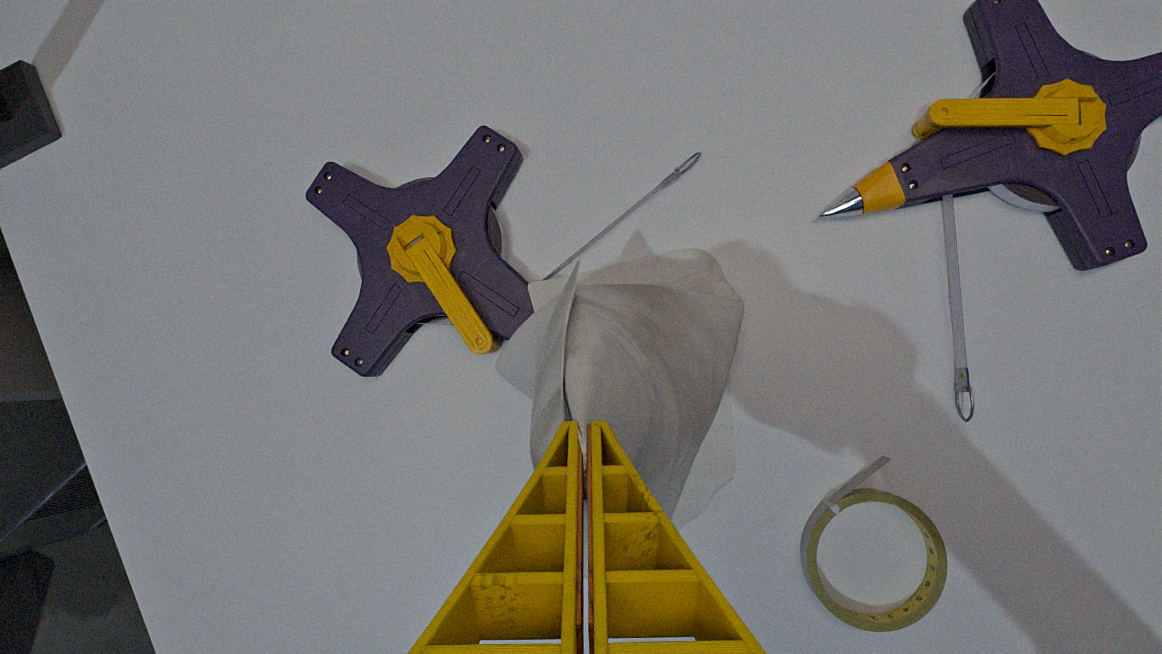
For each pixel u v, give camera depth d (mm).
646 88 415
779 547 388
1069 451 377
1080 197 365
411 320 398
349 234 405
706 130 409
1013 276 386
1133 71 367
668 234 407
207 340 432
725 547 391
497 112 423
